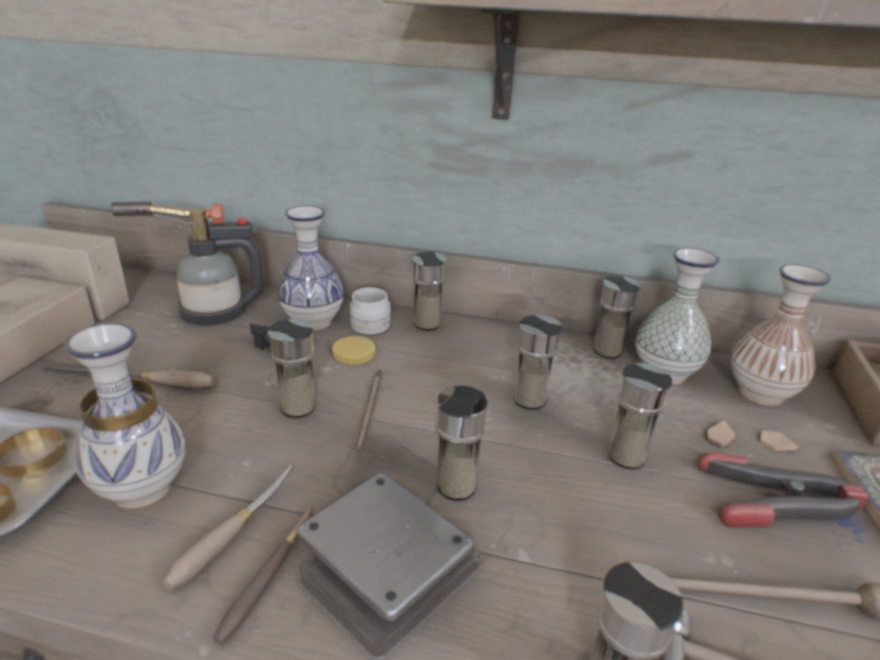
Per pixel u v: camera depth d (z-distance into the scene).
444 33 0.813
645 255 0.887
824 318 0.850
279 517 0.592
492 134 0.857
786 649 0.491
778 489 0.655
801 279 0.711
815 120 0.756
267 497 0.597
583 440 0.715
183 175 1.007
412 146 0.892
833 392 0.827
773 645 0.494
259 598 0.512
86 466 0.551
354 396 0.774
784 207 0.812
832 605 0.529
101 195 1.065
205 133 0.961
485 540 0.577
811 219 0.811
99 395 0.547
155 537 0.564
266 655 0.469
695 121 0.788
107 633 0.479
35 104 1.009
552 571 0.549
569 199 0.875
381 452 0.682
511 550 0.568
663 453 0.700
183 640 0.477
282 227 1.009
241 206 1.008
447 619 0.502
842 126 0.752
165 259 1.073
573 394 0.798
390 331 0.927
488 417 0.747
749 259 0.855
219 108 0.935
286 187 0.972
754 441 0.726
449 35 0.813
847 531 0.606
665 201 0.845
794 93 0.748
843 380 0.826
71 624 0.485
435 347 0.890
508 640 0.488
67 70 0.966
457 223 0.933
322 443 0.691
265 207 0.999
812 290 0.717
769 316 0.867
